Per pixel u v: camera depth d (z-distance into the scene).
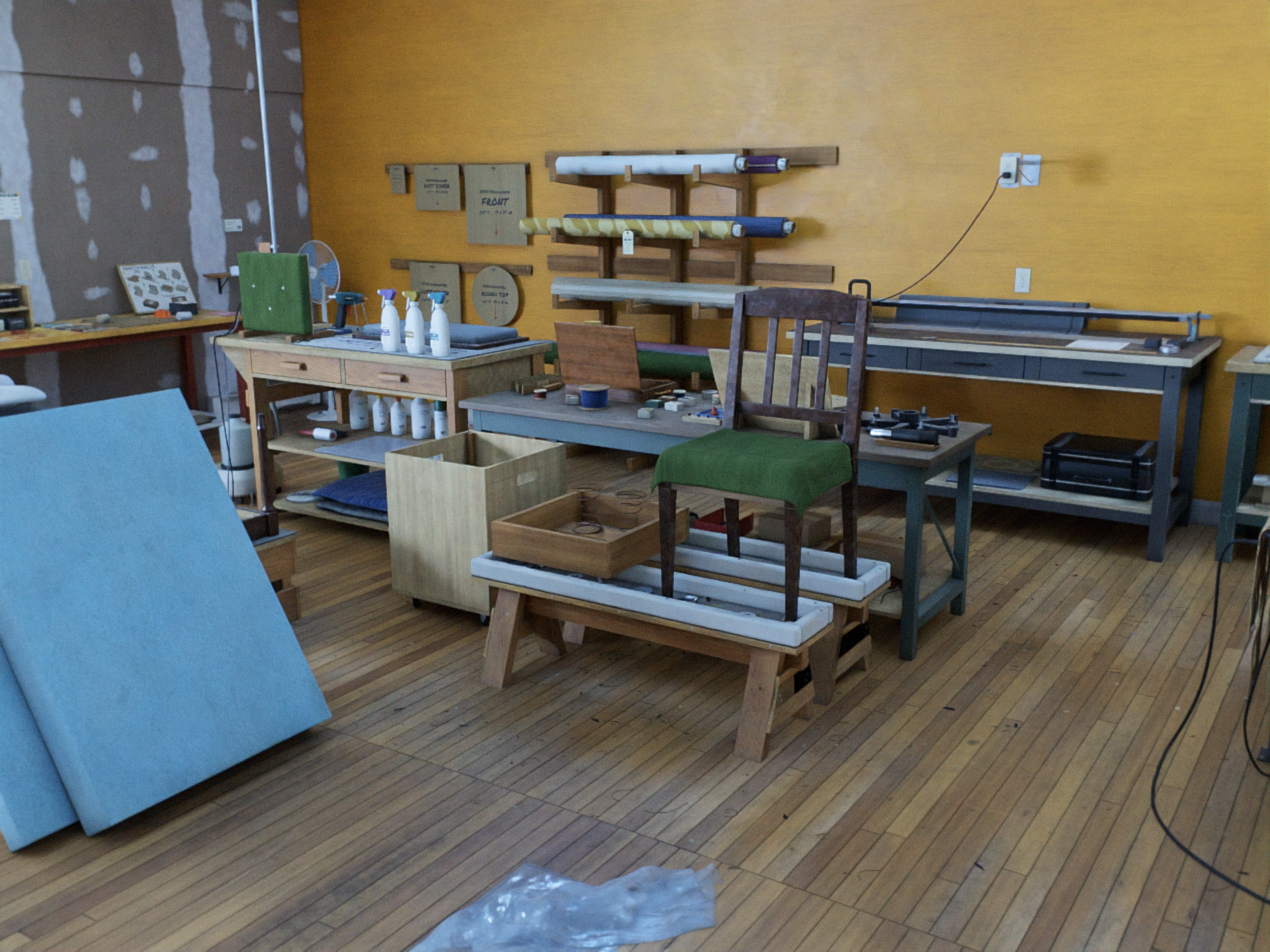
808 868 2.886
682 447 3.568
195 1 7.507
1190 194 5.431
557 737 3.559
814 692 3.632
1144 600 4.681
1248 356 5.100
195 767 3.193
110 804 2.997
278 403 8.394
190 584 3.399
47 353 7.017
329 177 8.315
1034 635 4.330
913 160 6.076
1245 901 2.762
